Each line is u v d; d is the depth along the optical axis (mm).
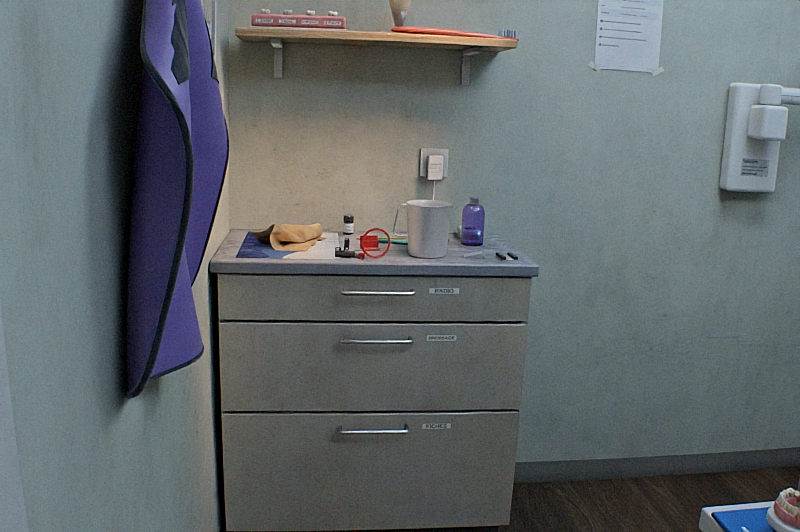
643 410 2394
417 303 1788
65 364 721
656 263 2282
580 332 2306
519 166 2166
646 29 2112
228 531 2059
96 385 828
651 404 2393
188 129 816
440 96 2097
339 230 2153
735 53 2158
